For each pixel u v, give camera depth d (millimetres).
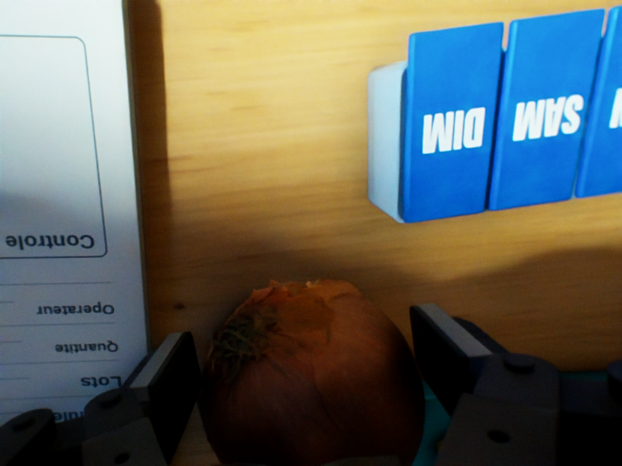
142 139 137
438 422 191
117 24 115
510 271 167
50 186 130
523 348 182
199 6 125
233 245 154
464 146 118
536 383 68
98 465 60
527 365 72
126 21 120
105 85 120
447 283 167
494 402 58
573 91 115
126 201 133
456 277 166
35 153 126
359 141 143
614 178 126
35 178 129
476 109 114
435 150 118
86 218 134
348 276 162
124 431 67
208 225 150
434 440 195
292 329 111
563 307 176
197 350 170
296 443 98
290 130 140
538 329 179
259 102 136
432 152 118
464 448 50
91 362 155
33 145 125
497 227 160
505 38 135
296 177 146
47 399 159
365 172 147
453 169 121
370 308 121
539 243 164
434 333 98
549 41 110
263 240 154
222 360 117
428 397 172
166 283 157
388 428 98
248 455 104
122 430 68
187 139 138
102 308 147
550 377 69
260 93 135
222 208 148
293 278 161
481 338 98
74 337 150
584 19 108
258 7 126
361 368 101
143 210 146
